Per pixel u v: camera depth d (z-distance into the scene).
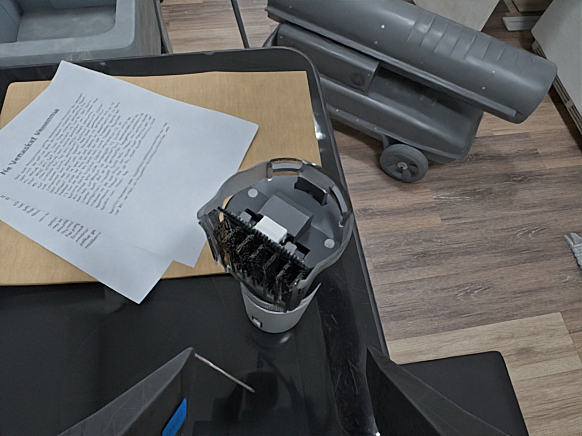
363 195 1.429
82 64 0.388
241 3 1.832
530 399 1.163
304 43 1.244
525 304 1.288
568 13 1.490
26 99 0.361
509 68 1.092
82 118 0.351
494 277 1.322
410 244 1.357
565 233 1.410
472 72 1.122
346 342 0.289
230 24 1.768
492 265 1.340
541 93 1.085
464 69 1.126
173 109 0.364
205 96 0.370
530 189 1.482
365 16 1.161
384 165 1.423
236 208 0.142
